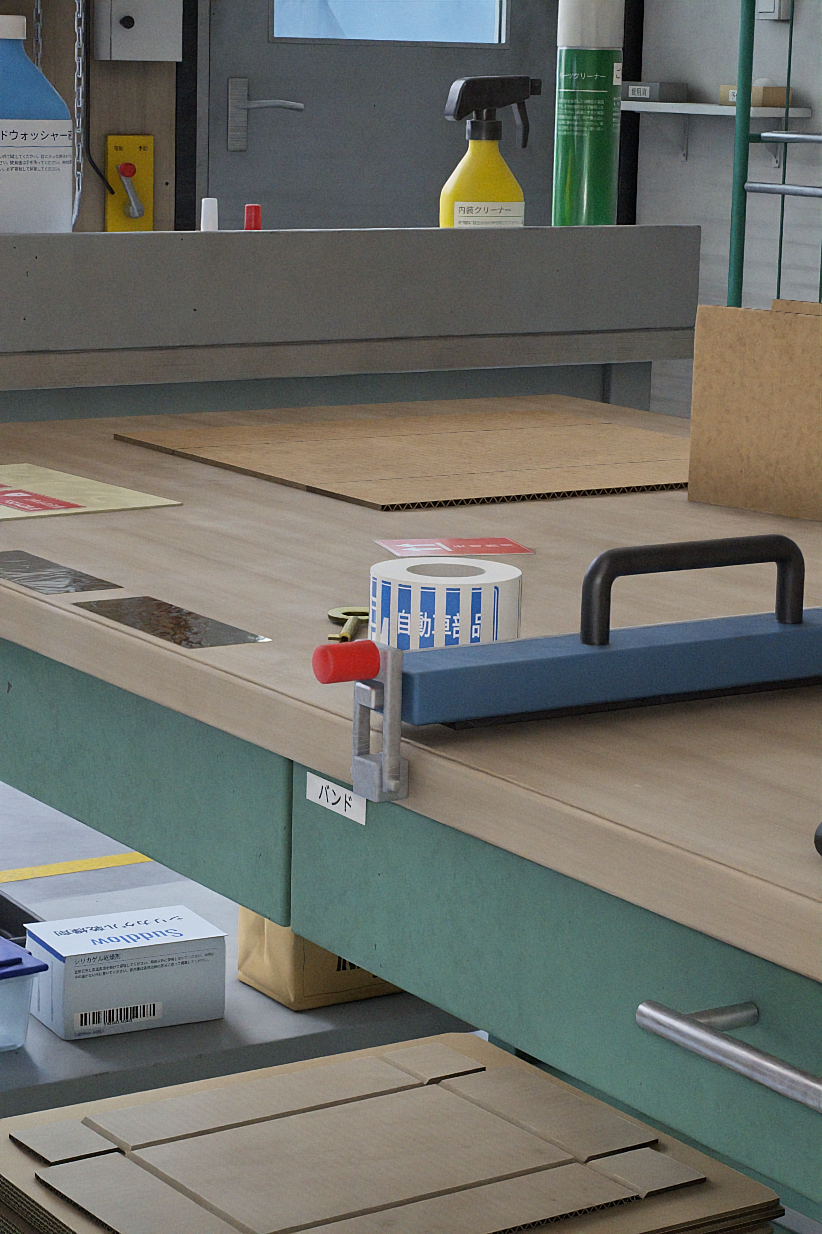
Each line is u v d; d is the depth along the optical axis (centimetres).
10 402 251.7
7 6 536.1
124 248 250.3
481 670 132.4
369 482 208.6
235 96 566.1
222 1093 239.2
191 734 156.4
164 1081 270.8
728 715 139.5
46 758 172.0
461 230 268.9
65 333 248.6
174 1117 233.6
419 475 212.7
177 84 558.0
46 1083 264.1
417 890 138.4
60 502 197.5
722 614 164.9
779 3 572.7
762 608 167.0
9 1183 221.3
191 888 326.3
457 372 276.6
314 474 211.8
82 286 248.7
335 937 145.3
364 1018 284.0
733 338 202.5
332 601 165.8
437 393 275.7
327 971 286.0
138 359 252.9
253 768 150.9
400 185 590.8
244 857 152.6
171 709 158.1
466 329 271.1
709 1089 120.5
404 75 586.8
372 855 141.7
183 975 279.8
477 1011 134.9
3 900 307.9
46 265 246.6
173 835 159.1
